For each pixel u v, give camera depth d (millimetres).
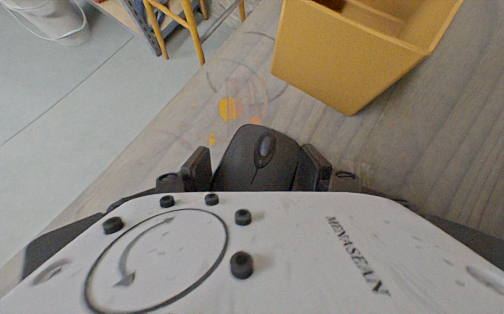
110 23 1162
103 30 1150
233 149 132
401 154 160
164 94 1051
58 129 999
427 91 174
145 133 164
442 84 175
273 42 187
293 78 165
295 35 130
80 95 1047
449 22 104
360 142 162
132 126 1005
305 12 114
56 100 1038
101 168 950
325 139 163
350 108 157
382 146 162
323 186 91
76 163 956
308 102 172
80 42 1114
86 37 1120
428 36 112
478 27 189
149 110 1027
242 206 54
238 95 173
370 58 115
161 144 162
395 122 167
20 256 142
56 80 1067
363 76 127
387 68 115
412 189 153
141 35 1022
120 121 1011
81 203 150
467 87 174
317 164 97
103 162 957
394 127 166
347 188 77
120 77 1076
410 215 51
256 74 179
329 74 141
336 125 166
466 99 172
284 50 145
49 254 61
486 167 157
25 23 1149
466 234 64
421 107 170
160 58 1108
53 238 68
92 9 1183
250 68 180
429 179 155
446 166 157
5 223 891
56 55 1104
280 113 169
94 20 1165
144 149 161
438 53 183
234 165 123
